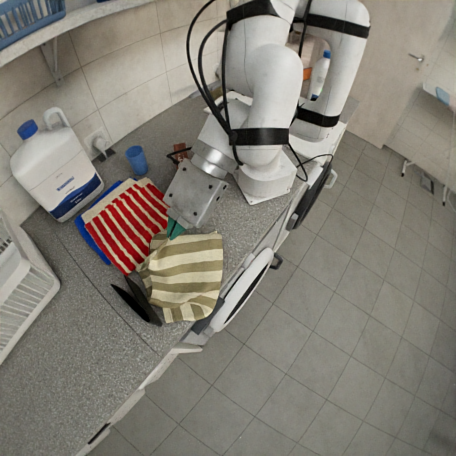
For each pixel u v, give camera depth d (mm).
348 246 1545
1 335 387
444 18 888
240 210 598
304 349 1199
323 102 341
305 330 1257
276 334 1247
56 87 456
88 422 325
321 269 1456
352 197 1776
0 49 208
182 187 361
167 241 393
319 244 1551
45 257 512
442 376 1022
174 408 1018
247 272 769
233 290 747
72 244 535
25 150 392
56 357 388
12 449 243
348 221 1654
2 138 399
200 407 1029
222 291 642
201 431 957
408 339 1188
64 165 471
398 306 1309
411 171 1994
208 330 806
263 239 743
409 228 1633
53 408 327
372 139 2119
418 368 1079
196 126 782
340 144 2126
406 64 1376
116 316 451
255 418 1001
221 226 572
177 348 607
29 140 393
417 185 1895
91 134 639
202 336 895
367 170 1953
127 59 579
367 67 1631
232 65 259
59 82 451
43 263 463
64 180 494
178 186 364
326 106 341
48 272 441
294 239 1569
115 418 804
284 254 1510
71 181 513
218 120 294
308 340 1226
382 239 1577
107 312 453
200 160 332
